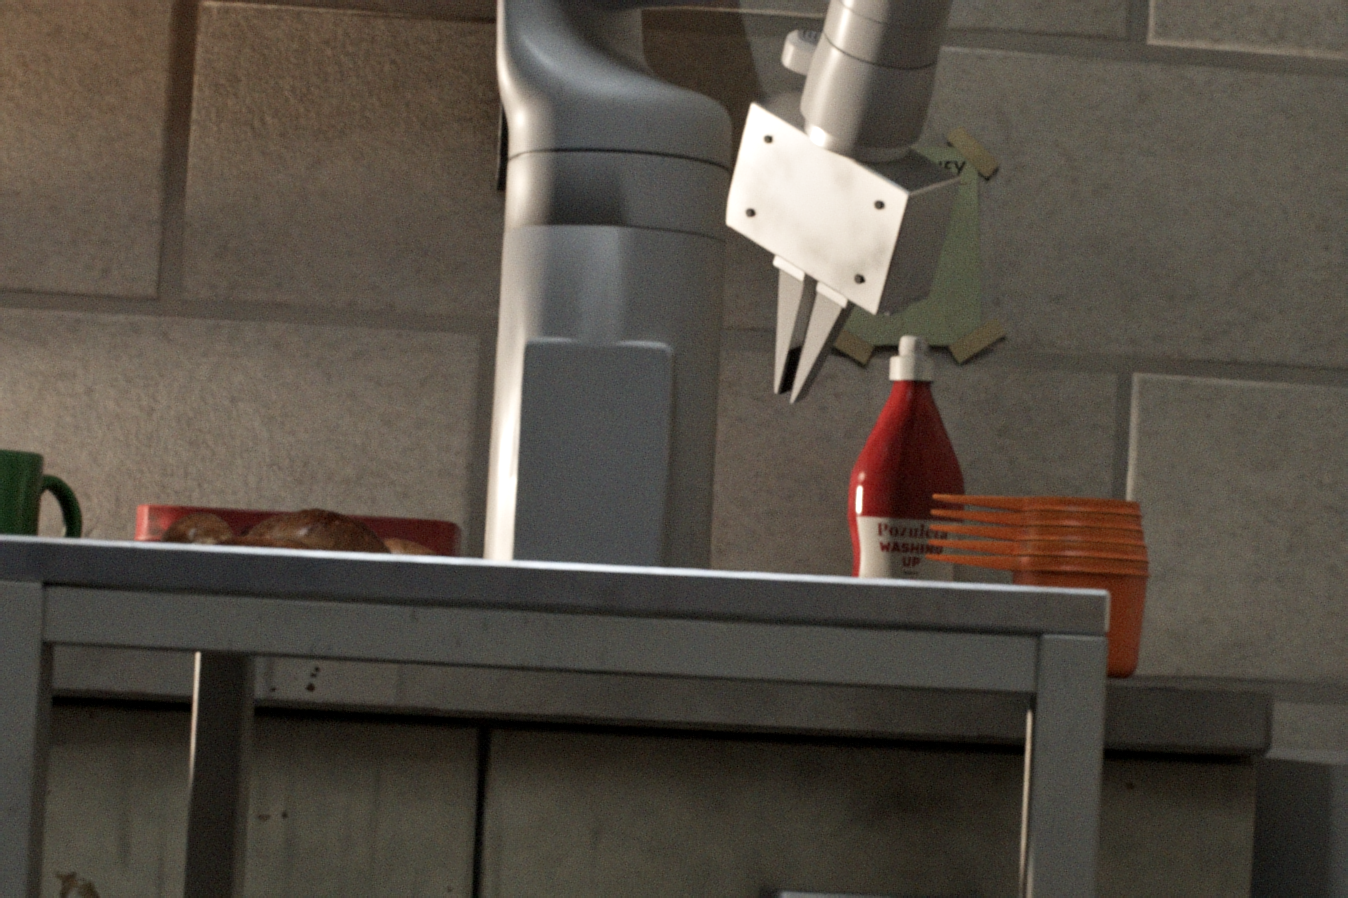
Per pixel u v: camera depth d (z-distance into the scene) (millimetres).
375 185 2552
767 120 2216
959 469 2449
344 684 1913
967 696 1942
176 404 2530
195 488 2528
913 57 2145
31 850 1330
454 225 2555
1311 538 2597
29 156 2529
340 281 2546
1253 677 2588
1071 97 2599
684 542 1484
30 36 2534
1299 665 2592
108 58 2538
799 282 2257
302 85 2551
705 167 1494
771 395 2568
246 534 2296
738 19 2582
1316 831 2035
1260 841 2163
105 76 2537
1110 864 1970
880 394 2575
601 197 1476
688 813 1951
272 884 1929
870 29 2134
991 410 2582
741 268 2572
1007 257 2588
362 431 2541
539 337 1476
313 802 1933
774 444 2566
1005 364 2586
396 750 1938
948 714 1941
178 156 2541
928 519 2432
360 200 2550
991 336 2580
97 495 2522
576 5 1524
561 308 1477
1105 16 2605
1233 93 2610
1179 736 1952
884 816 1960
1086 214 2595
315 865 1931
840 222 2197
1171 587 2586
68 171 2531
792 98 2236
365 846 1934
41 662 1333
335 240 2547
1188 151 2604
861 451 2572
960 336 2579
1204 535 2590
